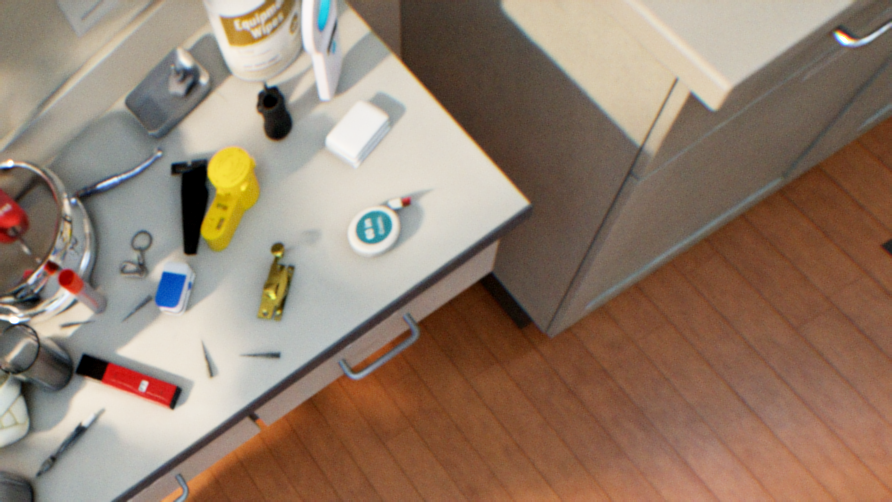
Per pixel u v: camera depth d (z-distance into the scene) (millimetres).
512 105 969
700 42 630
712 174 989
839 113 1050
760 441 1316
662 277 1405
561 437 1436
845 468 1267
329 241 814
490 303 1515
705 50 628
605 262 1074
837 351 1290
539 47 836
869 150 1308
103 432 891
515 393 1477
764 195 1245
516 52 884
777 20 611
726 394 1344
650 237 1116
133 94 911
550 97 879
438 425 1524
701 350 1367
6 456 939
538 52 844
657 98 716
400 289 779
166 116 907
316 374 896
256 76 859
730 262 1366
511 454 1466
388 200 795
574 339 1449
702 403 1356
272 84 863
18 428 890
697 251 1388
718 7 628
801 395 1302
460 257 762
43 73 867
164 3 852
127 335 895
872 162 1304
